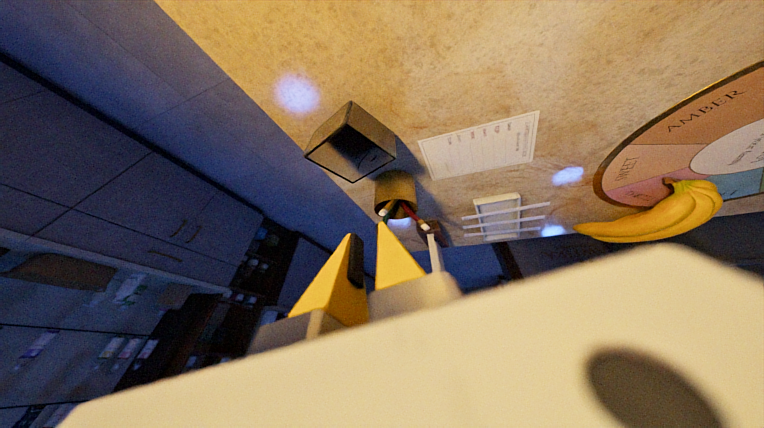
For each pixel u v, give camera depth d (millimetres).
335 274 74
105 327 1285
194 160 1546
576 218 494
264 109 302
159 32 927
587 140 323
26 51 1007
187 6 214
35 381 1051
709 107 276
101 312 1290
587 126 304
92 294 1281
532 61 242
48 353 1102
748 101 268
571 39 224
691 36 219
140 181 1271
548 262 1653
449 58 242
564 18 211
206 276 1420
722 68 241
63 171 1029
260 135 1347
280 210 2043
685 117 288
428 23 218
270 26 225
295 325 53
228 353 1479
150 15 881
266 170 1603
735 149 326
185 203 1444
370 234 2373
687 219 357
